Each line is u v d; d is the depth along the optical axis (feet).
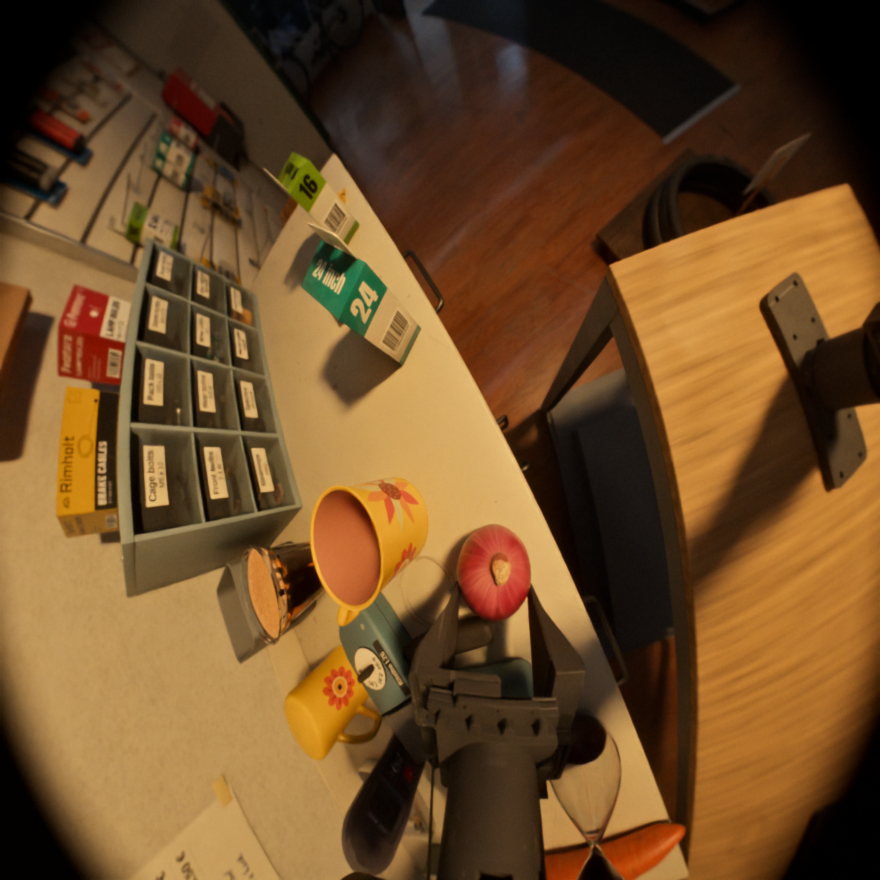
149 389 0.588
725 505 0.498
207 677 0.707
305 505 1.095
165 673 0.571
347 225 0.966
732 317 0.484
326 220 0.879
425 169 4.240
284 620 0.641
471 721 0.330
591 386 2.663
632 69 2.449
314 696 0.717
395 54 4.904
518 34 3.353
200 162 1.846
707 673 0.476
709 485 0.525
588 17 2.663
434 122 4.199
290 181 0.707
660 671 2.443
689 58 1.913
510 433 3.522
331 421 1.028
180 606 0.742
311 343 1.109
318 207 0.816
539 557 0.682
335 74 6.208
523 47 3.333
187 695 0.604
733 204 1.739
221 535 0.756
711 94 1.857
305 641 1.111
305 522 1.095
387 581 0.568
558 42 3.000
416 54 4.554
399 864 0.769
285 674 0.974
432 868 0.659
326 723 0.676
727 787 0.364
